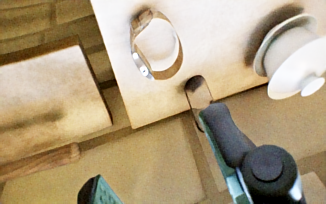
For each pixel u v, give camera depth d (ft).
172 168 1.197
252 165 0.212
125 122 1.369
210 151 1.238
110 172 1.216
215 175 1.169
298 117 1.306
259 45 1.122
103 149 1.291
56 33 1.884
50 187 1.202
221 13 0.906
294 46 0.905
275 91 1.053
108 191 0.350
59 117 1.135
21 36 1.908
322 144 1.214
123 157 1.254
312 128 1.264
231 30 0.985
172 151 1.247
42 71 0.924
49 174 1.240
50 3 2.120
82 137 1.341
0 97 0.953
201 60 1.060
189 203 1.110
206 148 1.249
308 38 0.898
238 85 1.318
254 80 1.335
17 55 0.887
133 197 1.138
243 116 1.336
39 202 1.167
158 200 1.120
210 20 0.913
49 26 1.943
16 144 1.187
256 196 0.198
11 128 1.095
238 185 0.231
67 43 0.903
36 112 1.072
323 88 1.397
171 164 1.209
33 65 0.892
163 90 1.128
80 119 1.189
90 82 1.046
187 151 1.241
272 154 0.210
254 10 0.946
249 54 1.143
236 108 1.369
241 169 0.220
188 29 0.906
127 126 1.369
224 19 0.932
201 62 1.070
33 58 0.875
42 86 0.977
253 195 0.202
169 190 1.140
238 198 0.203
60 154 0.956
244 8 0.921
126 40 0.852
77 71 0.979
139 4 0.767
